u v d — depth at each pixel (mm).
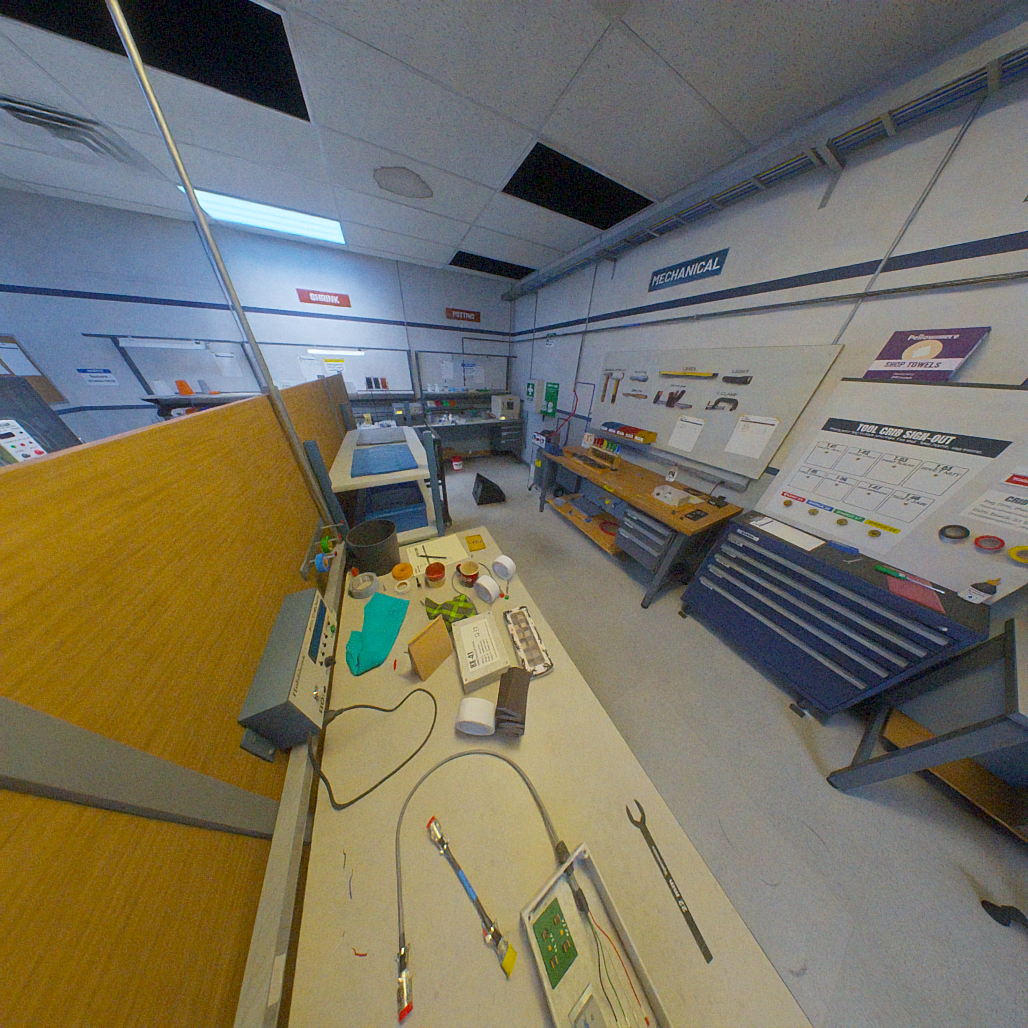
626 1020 338
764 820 1033
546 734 629
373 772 555
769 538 1346
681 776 1148
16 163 1644
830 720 1354
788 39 912
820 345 1304
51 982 171
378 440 1546
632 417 2446
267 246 2645
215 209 2143
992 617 1033
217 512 438
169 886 252
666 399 2110
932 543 1053
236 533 475
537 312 3542
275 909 330
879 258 1115
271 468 659
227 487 477
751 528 1421
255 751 400
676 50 969
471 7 876
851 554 1230
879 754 1227
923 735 1182
